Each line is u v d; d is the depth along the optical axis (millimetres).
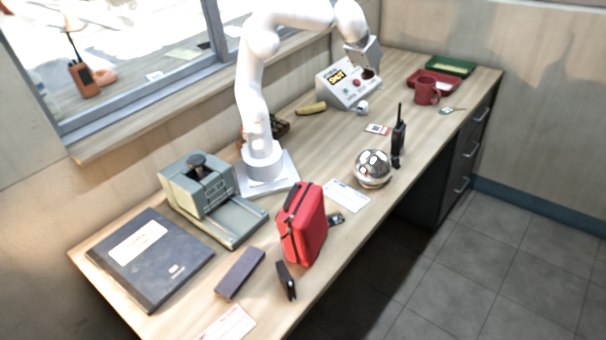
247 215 1062
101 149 975
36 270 1004
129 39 4694
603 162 1633
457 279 1713
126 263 977
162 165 1203
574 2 1459
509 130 1829
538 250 1800
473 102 1494
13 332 1017
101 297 1203
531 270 1719
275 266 954
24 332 1041
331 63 1736
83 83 1180
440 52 1841
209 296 901
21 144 869
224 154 1351
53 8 6219
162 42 4514
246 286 915
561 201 1853
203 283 931
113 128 1052
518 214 1985
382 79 1710
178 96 1174
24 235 948
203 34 1617
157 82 1187
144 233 1055
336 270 931
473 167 2076
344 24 968
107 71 1299
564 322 1522
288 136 1409
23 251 960
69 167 974
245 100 1047
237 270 924
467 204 2069
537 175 1861
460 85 1610
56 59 4346
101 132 1040
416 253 1842
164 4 5874
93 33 5002
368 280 1745
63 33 5104
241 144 1330
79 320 1169
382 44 2027
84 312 1173
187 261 966
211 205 1050
